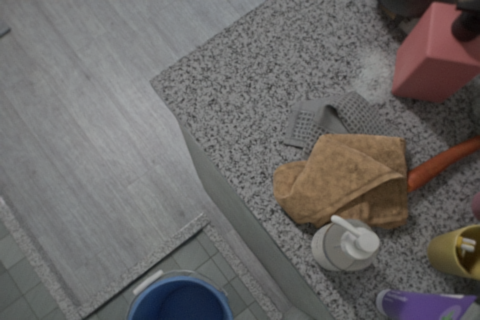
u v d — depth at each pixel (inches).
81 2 63.11
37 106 59.31
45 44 61.46
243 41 25.17
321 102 23.64
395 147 21.78
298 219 21.91
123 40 61.83
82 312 50.65
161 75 24.58
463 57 19.60
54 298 50.95
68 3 63.03
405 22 25.47
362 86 24.65
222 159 23.51
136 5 63.16
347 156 21.06
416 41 21.57
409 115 24.30
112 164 57.62
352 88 24.61
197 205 56.57
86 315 50.61
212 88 24.46
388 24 25.59
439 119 24.27
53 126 58.69
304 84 24.61
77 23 62.32
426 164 22.75
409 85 22.86
